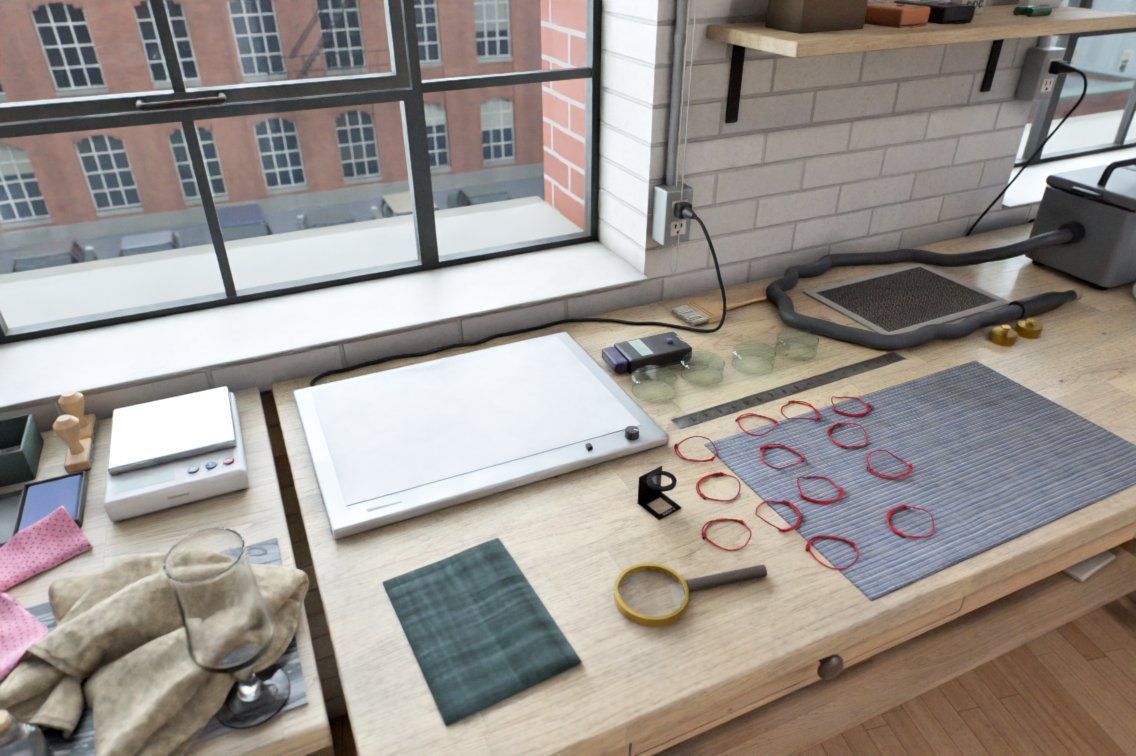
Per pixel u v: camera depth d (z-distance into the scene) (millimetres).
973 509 986
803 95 1465
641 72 1351
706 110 1392
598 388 1211
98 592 836
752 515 981
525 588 871
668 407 1198
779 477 1045
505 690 757
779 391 1234
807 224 1625
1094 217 1520
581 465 1057
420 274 1514
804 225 1623
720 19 1318
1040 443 1108
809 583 880
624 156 1475
